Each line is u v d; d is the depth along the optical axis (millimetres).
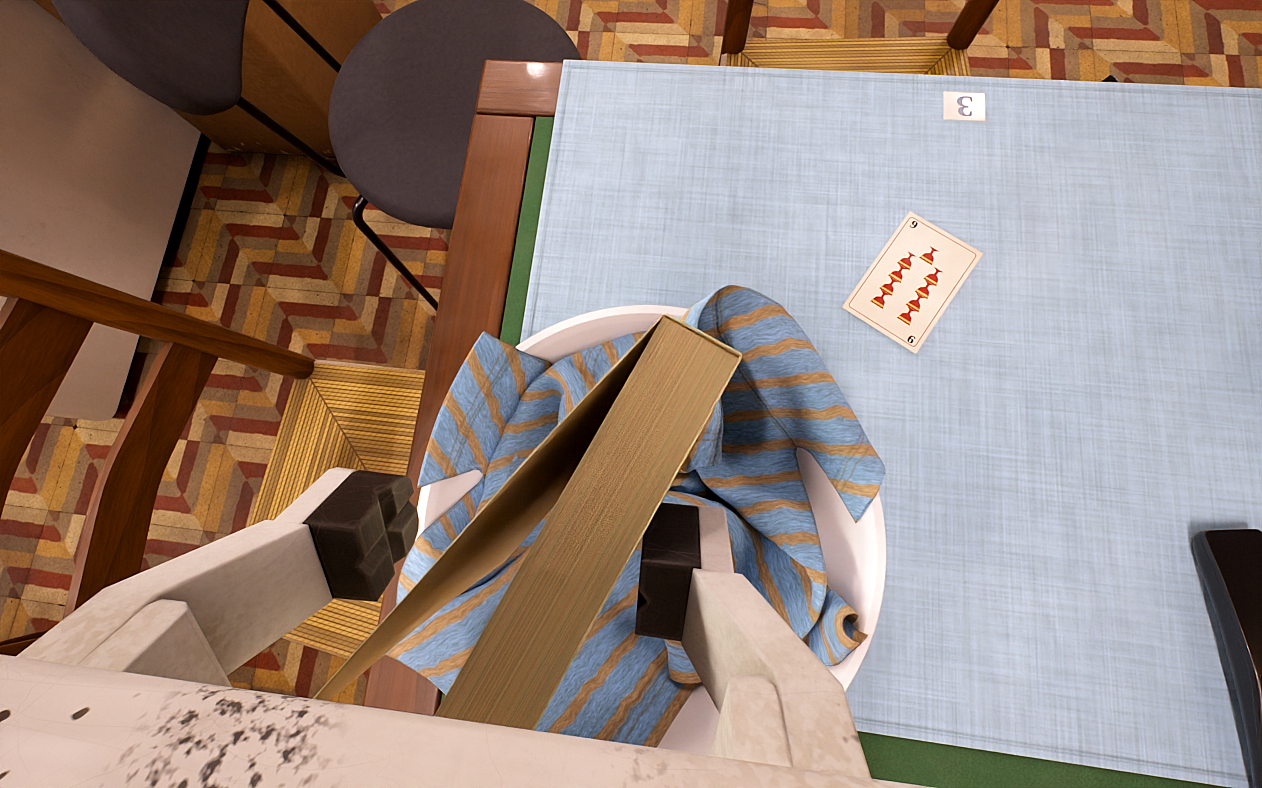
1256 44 1177
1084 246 357
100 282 1080
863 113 389
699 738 276
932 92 388
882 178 377
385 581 90
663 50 1282
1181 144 367
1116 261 353
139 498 525
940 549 324
